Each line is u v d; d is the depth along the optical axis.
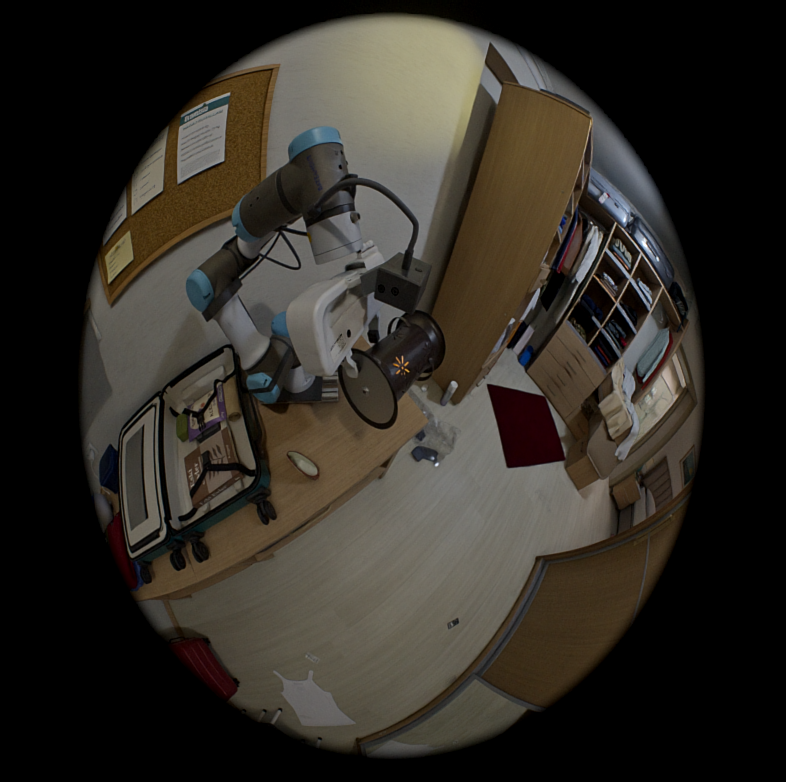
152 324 0.245
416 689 0.384
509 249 0.820
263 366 0.356
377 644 0.601
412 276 0.169
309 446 0.526
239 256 0.260
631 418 0.794
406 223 0.757
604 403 1.069
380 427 0.304
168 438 0.319
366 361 0.256
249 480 0.416
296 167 0.113
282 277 0.569
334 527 0.974
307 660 0.432
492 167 0.631
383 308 1.075
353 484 0.498
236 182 0.245
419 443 1.397
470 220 0.918
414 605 0.780
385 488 1.172
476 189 0.781
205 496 0.307
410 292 0.171
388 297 0.183
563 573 0.619
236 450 0.445
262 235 0.175
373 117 0.319
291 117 0.202
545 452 1.554
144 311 0.198
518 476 1.379
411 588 0.843
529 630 0.460
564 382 1.773
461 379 1.500
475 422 1.606
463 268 1.114
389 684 0.411
